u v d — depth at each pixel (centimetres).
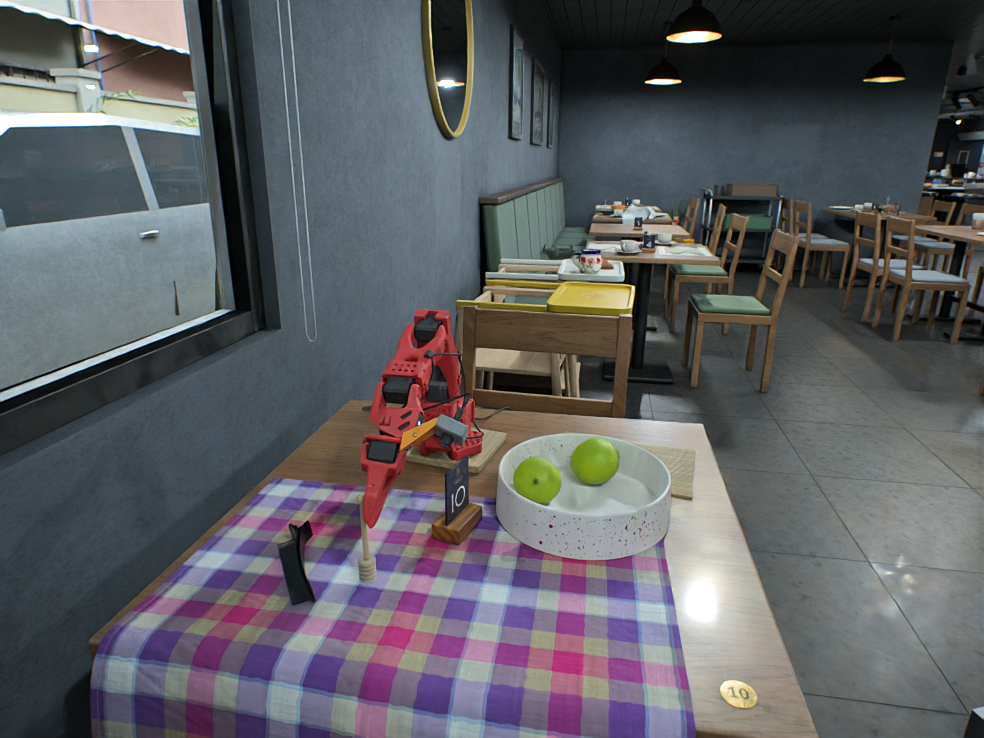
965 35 644.8
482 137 305.0
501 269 288.0
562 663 60.9
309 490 92.8
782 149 731.6
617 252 339.8
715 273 460.1
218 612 67.3
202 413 98.4
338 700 58.4
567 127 763.0
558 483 86.0
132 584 85.3
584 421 118.9
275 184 116.0
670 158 754.5
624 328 151.8
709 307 345.7
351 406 125.0
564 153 772.7
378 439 72.2
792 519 225.9
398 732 57.2
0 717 66.8
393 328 188.6
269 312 120.8
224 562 75.9
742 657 62.2
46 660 72.2
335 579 73.0
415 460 101.5
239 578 73.0
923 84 689.3
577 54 736.9
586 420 119.4
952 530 220.0
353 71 147.9
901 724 143.2
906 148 710.6
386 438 72.2
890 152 714.4
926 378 378.2
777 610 179.6
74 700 76.6
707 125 737.0
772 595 185.8
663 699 56.7
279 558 76.8
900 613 178.8
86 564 77.2
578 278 253.5
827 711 146.4
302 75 123.6
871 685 153.9
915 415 321.6
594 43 707.3
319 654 61.4
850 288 542.8
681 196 765.5
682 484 94.9
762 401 338.7
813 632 171.2
